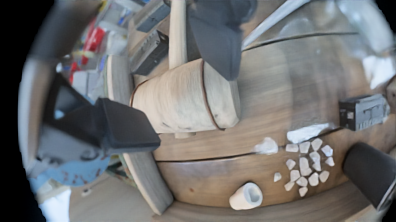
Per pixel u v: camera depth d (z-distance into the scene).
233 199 0.166
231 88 0.098
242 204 0.142
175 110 0.103
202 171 0.209
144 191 0.193
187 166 0.220
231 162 0.186
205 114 0.098
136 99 0.123
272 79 0.146
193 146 0.206
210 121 0.104
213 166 0.199
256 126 0.164
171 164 0.235
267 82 0.149
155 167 0.246
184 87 0.094
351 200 0.063
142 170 0.209
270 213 0.149
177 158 0.225
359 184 0.054
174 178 0.242
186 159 0.218
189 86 0.093
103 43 1.771
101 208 0.247
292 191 0.154
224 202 0.206
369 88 0.072
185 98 0.096
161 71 0.207
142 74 0.208
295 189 0.152
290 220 0.114
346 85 0.099
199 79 0.090
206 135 0.193
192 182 0.224
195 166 0.213
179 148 0.218
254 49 0.146
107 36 1.662
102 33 1.743
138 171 0.198
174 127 0.119
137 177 0.191
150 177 0.221
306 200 0.135
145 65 0.188
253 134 0.167
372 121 0.057
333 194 0.105
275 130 0.155
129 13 0.829
